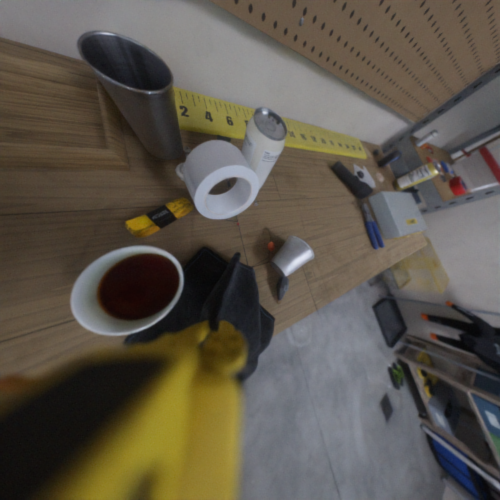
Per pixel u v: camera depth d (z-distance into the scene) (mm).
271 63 268
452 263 1330
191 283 171
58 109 175
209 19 204
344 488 999
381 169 572
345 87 349
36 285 135
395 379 1415
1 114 153
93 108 192
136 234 167
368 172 513
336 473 1004
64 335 134
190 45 222
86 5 171
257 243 247
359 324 1479
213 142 141
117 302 124
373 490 1079
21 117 159
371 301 1655
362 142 565
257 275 231
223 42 228
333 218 355
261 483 824
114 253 121
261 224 261
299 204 317
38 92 171
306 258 213
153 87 174
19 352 122
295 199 316
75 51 200
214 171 129
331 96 361
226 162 133
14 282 131
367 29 243
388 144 650
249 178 163
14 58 150
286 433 943
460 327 1191
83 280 110
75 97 186
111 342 145
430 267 1329
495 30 296
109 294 124
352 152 480
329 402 1122
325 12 213
